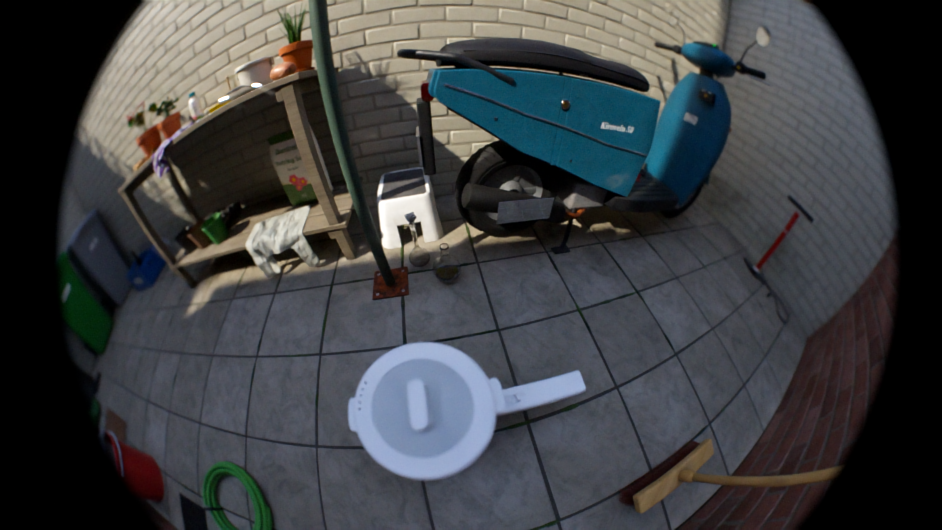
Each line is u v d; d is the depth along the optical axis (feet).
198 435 0.999
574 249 3.347
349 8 1.708
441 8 2.040
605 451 1.512
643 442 1.499
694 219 4.190
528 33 2.473
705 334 2.241
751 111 2.426
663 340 2.262
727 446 1.155
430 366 1.397
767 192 2.672
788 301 2.292
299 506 0.962
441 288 2.831
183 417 1.034
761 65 1.568
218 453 0.986
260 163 2.791
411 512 1.165
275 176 3.059
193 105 1.368
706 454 1.018
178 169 1.992
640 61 2.838
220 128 2.057
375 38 2.145
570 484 1.339
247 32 1.289
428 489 1.334
